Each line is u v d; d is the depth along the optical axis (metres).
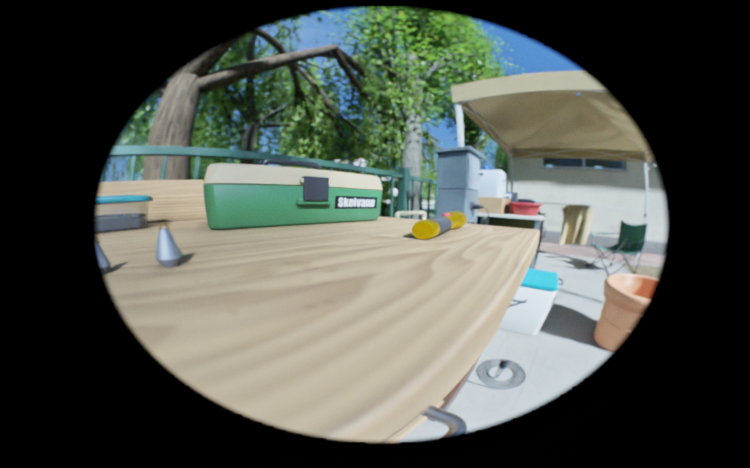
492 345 0.854
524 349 0.774
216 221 0.252
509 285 0.101
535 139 2.416
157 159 1.210
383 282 0.104
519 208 1.321
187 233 0.221
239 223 0.275
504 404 0.434
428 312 0.073
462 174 1.079
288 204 0.321
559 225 3.524
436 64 3.519
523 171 3.872
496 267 0.127
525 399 0.433
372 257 0.153
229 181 0.252
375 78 3.047
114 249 0.110
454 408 0.460
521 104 1.544
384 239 0.229
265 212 0.298
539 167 3.638
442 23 2.879
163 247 0.093
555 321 0.983
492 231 0.312
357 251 0.170
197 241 0.178
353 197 0.403
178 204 0.374
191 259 0.118
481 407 0.443
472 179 1.244
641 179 2.242
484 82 1.127
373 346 0.052
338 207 0.385
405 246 0.194
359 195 0.412
